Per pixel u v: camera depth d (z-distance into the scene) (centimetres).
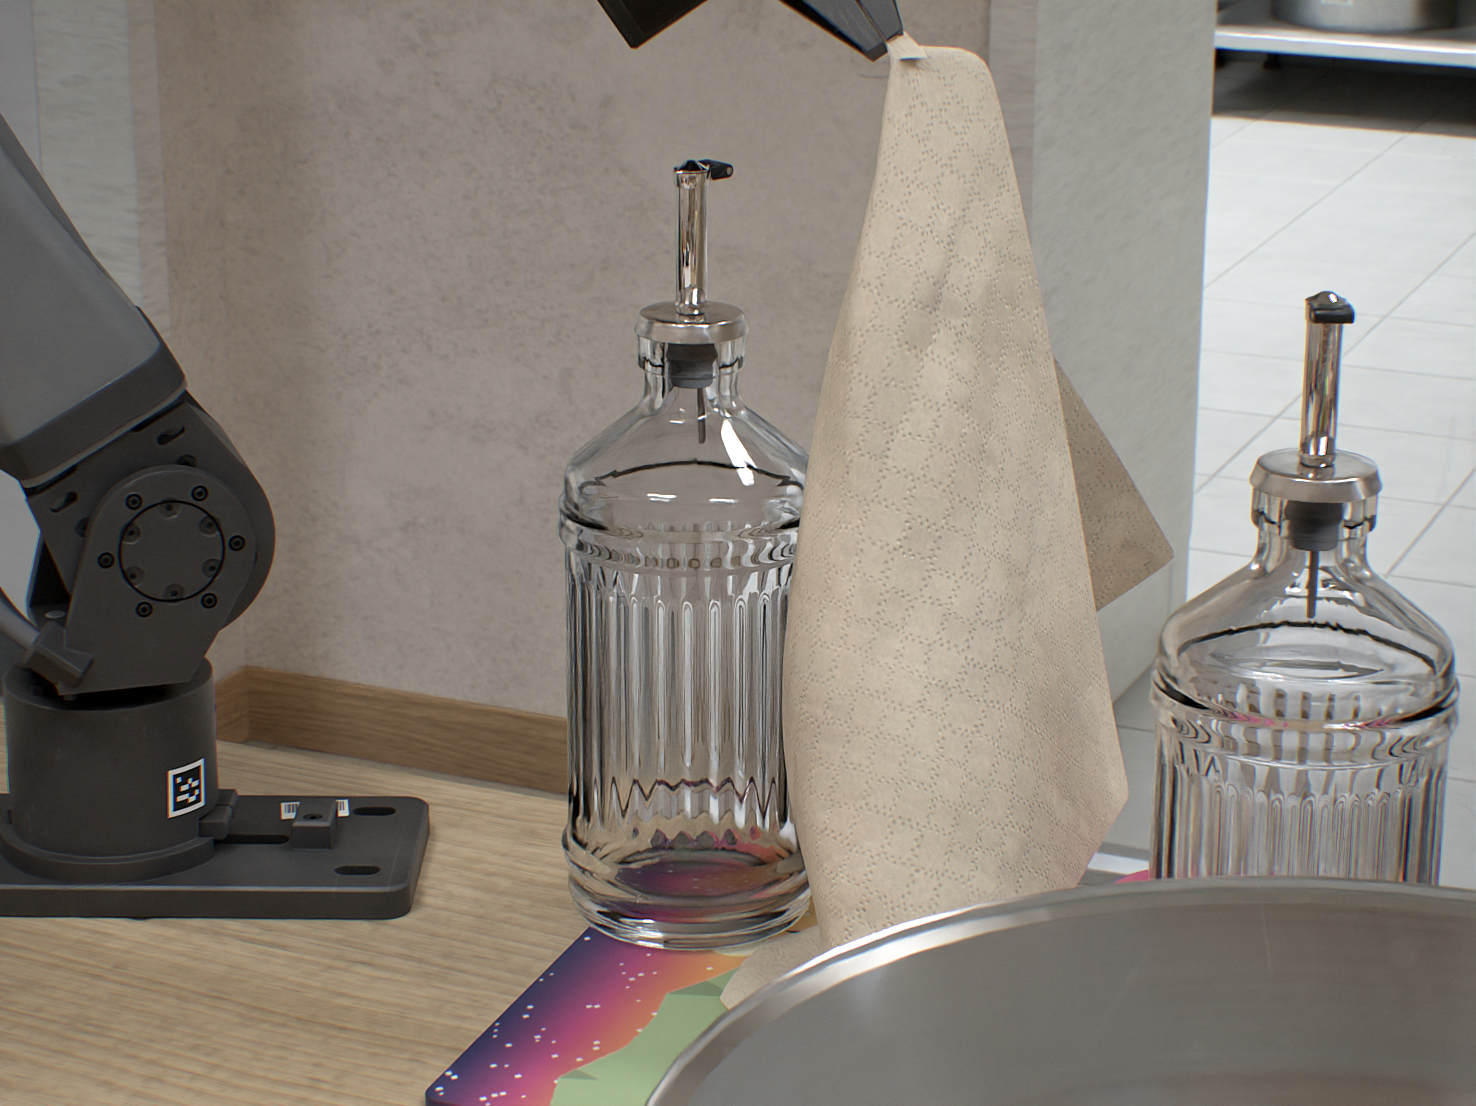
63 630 102.6
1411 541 418.2
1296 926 69.3
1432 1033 69.0
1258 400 477.6
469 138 324.8
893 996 66.6
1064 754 98.3
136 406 101.2
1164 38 351.0
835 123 309.1
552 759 340.3
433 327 332.4
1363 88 697.4
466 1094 93.6
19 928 104.7
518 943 103.8
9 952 103.1
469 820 112.8
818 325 315.5
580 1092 93.7
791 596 96.9
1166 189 358.7
